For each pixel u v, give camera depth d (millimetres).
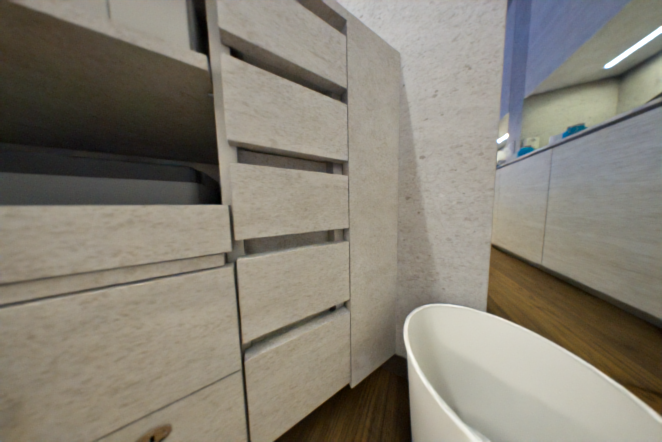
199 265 159
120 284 134
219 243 163
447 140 271
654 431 128
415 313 257
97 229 121
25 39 123
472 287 273
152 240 137
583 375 172
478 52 243
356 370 284
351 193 252
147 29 139
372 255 287
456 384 271
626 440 142
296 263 210
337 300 251
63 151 351
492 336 245
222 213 163
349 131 243
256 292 185
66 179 173
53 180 168
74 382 120
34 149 333
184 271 153
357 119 249
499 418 239
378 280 301
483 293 266
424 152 288
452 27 255
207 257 162
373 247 288
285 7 183
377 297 302
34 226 107
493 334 244
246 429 190
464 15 247
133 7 134
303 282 217
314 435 258
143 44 130
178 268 150
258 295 187
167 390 149
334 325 251
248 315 182
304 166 255
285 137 192
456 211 274
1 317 103
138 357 137
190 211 149
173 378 150
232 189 166
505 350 234
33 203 163
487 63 240
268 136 182
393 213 312
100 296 124
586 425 168
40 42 125
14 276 104
